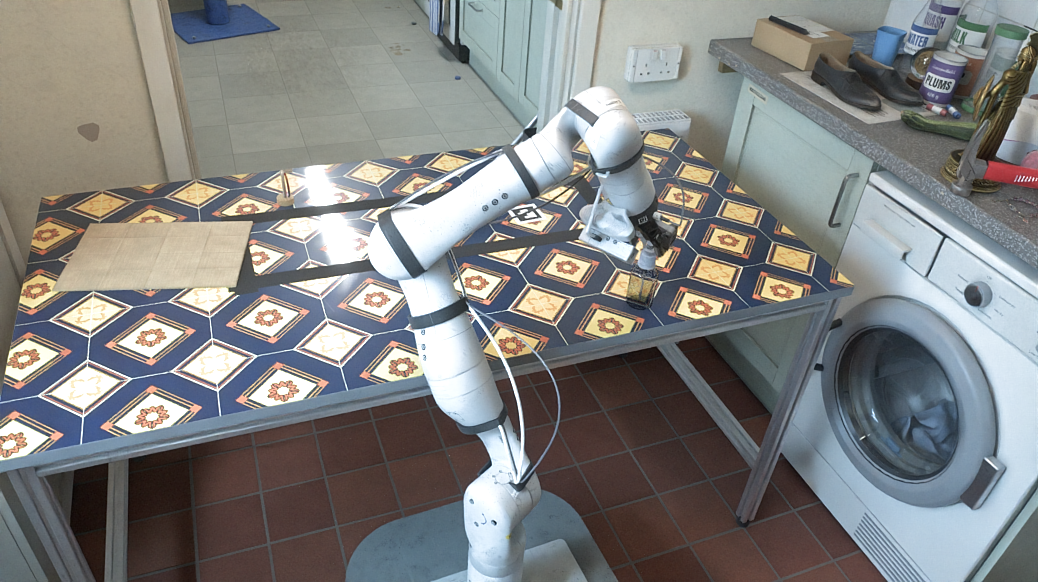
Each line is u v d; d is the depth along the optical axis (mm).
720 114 2211
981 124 1364
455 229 1011
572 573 1405
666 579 1761
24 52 1479
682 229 1576
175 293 1290
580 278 1410
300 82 3915
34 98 1533
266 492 1874
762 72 1877
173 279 1314
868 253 1665
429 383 1109
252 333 1223
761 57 1961
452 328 1090
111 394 1094
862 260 1684
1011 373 1385
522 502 1148
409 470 1962
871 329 1656
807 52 1873
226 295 1296
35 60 1495
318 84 3910
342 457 1980
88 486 1846
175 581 1665
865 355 1780
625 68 2000
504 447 1159
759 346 2126
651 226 1183
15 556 1409
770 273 1469
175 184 1576
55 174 1634
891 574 1756
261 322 1246
